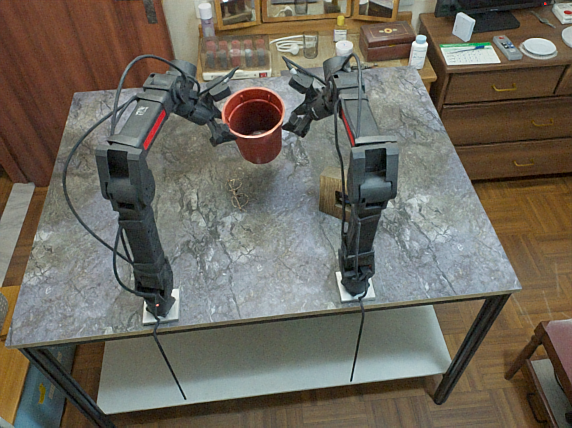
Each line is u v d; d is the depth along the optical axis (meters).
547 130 2.278
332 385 1.721
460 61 1.997
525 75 2.033
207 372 1.758
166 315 1.199
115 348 1.824
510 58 1.982
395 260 1.309
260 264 1.308
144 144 0.956
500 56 2.015
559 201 2.545
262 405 1.908
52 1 1.925
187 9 2.152
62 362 1.908
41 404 1.721
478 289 1.248
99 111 1.735
